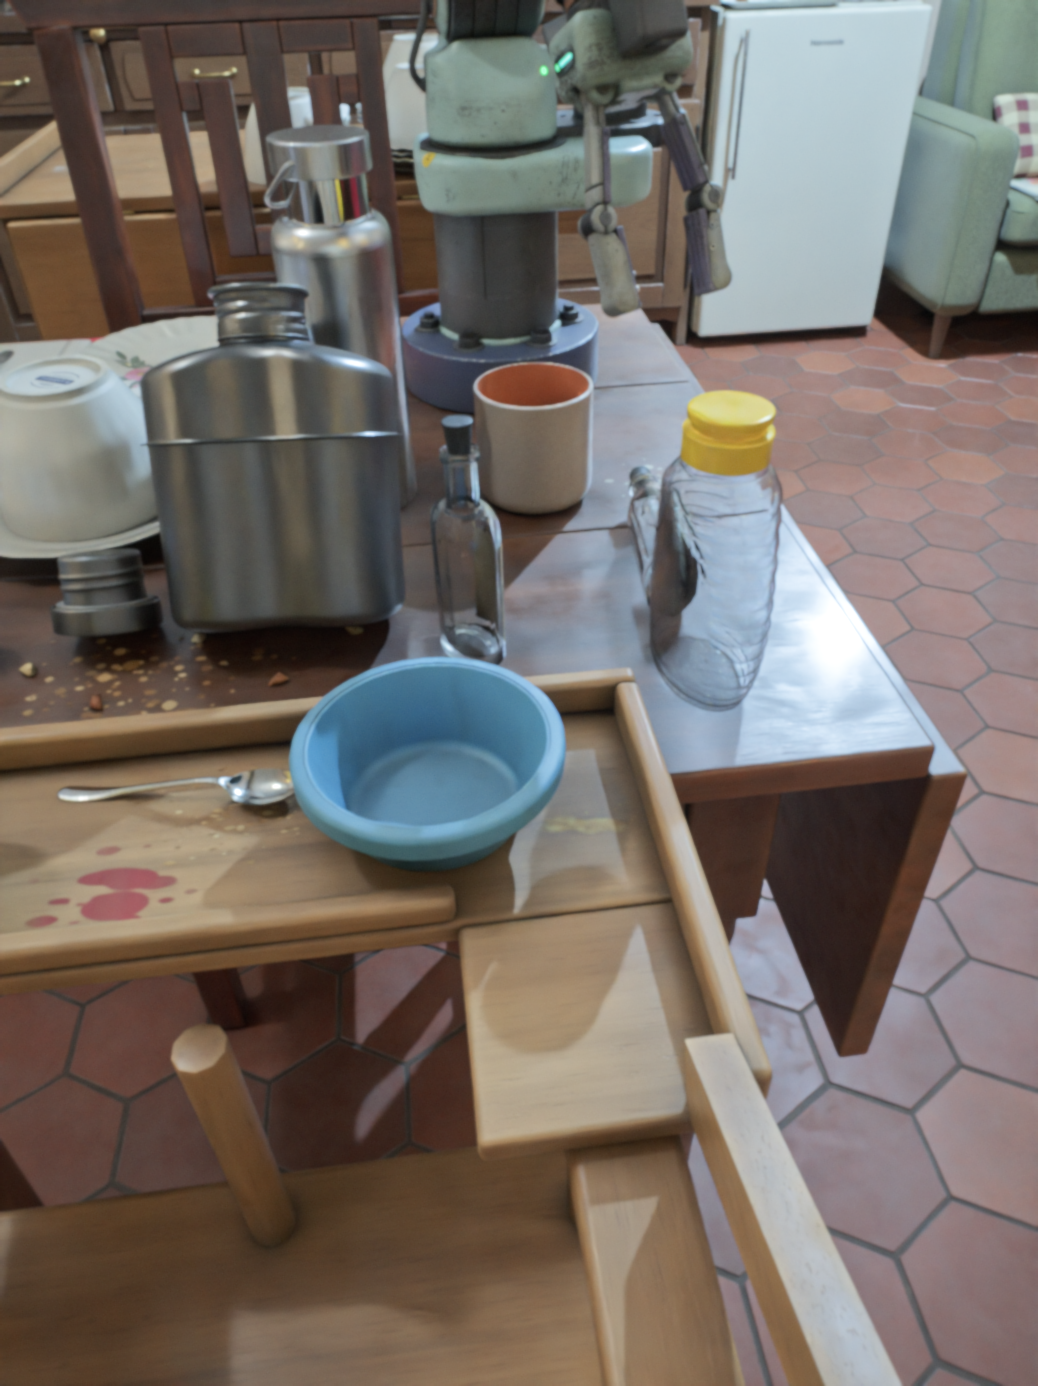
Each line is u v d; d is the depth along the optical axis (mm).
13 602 606
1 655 563
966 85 2736
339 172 552
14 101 2383
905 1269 985
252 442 506
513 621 578
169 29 948
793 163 2670
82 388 614
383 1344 442
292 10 956
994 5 2631
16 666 554
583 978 368
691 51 421
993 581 1955
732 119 2583
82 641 572
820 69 2537
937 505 2195
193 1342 445
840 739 492
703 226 447
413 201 1176
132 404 644
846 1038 655
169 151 1000
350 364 498
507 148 721
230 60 2388
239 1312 454
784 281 2867
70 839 429
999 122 2694
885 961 602
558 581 611
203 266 1059
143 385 502
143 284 1190
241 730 464
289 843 424
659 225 2767
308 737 414
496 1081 337
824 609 581
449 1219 484
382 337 612
